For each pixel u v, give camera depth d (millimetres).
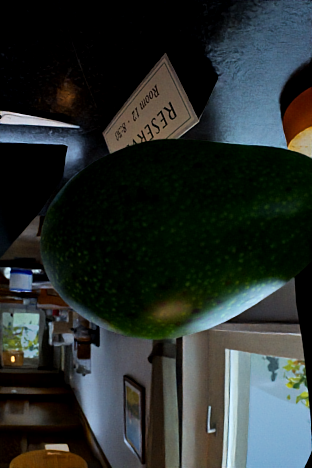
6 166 52
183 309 66
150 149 71
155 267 62
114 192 66
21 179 60
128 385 1938
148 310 66
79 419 3821
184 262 61
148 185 64
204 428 1267
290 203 58
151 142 76
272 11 123
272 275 65
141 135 205
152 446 1255
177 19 135
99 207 67
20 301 6158
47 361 6070
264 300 860
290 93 188
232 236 60
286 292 779
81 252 68
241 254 61
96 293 68
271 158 62
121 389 2143
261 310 867
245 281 64
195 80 184
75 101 204
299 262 65
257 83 182
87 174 75
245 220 59
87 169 78
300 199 58
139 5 126
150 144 74
